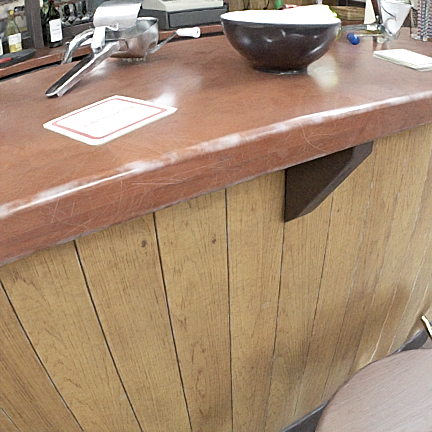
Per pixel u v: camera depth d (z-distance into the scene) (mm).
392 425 437
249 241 593
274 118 350
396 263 905
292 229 633
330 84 442
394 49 661
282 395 914
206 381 710
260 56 451
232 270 603
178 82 457
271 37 420
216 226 546
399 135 680
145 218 480
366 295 891
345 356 1004
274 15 531
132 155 297
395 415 449
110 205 286
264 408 900
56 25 1780
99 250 465
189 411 734
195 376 684
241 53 471
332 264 744
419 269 1014
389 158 693
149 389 636
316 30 415
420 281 1061
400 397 471
